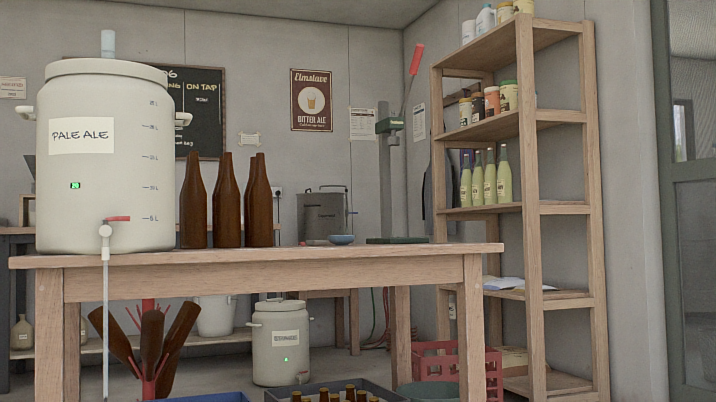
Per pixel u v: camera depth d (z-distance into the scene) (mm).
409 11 4588
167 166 1508
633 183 2706
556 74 3192
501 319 3647
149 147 1452
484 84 3702
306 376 3445
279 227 3895
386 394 1980
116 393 3323
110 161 1395
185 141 4363
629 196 2728
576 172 3051
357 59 4849
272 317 3372
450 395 2100
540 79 3316
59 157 1390
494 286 3135
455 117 4183
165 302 4270
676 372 2606
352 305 4240
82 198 1377
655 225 2675
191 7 4410
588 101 2880
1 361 3373
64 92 1394
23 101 4051
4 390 3369
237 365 3992
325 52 4765
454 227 4070
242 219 4168
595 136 2882
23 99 4051
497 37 3068
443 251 1674
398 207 4891
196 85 4411
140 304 4216
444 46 4326
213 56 4478
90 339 3965
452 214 3567
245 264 1548
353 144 4797
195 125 4393
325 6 4450
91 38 4211
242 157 4505
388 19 4746
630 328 2724
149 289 1470
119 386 3484
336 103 4770
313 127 4692
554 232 3210
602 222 2866
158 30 4361
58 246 1380
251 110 4547
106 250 1354
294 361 3382
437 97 3592
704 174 2476
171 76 4358
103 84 1402
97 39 4224
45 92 1419
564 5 3132
